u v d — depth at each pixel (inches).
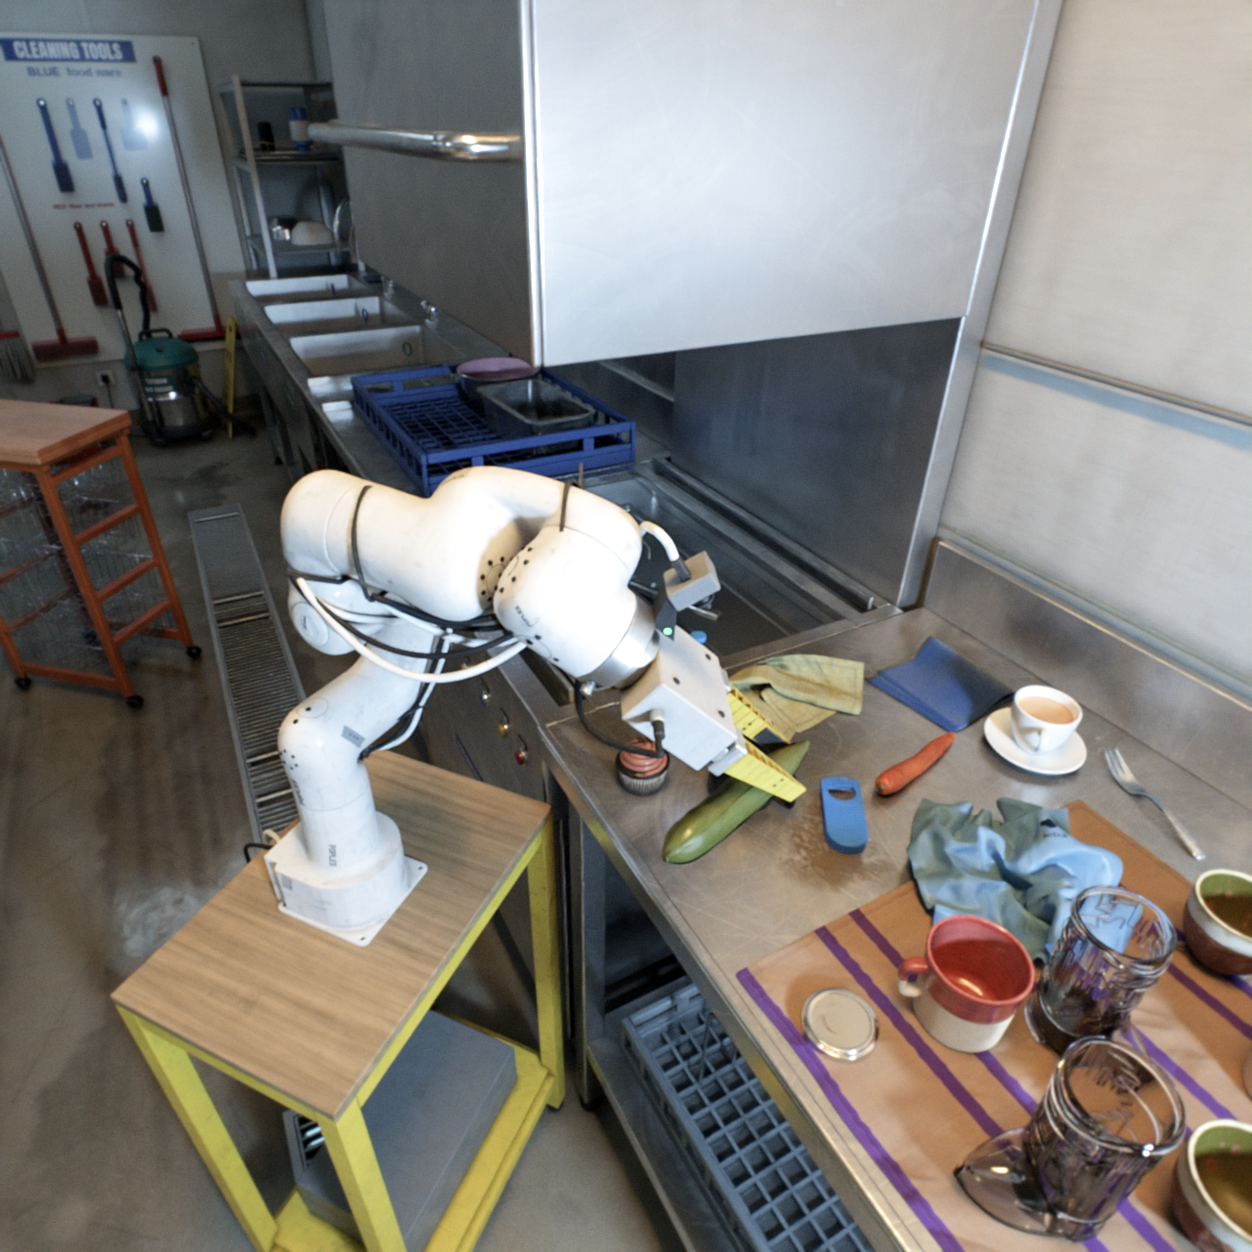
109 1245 52.11
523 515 24.09
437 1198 47.48
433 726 73.70
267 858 36.83
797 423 57.70
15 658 99.40
